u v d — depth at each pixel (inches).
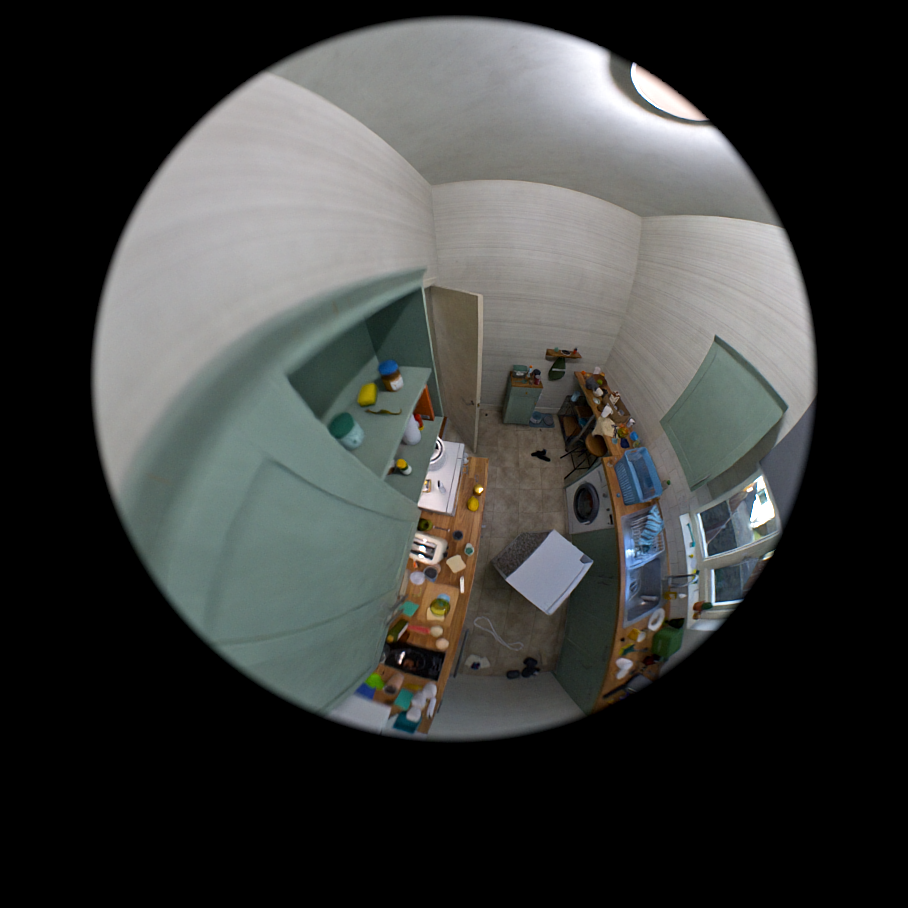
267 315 9.42
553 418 97.43
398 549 13.86
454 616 13.49
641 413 41.32
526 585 18.91
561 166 16.79
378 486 11.53
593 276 47.20
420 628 10.19
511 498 64.26
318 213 10.37
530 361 80.82
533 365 81.91
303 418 6.28
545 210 36.72
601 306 53.71
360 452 16.36
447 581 21.35
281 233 7.46
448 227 48.72
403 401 22.50
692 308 15.11
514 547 39.58
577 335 65.82
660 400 31.92
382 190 18.69
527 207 37.86
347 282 19.67
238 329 6.63
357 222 17.16
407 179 24.04
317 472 6.09
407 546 15.83
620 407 52.17
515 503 62.03
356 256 19.80
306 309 5.33
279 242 7.78
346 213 14.39
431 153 18.18
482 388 98.69
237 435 2.52
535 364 81.28
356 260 20.09
